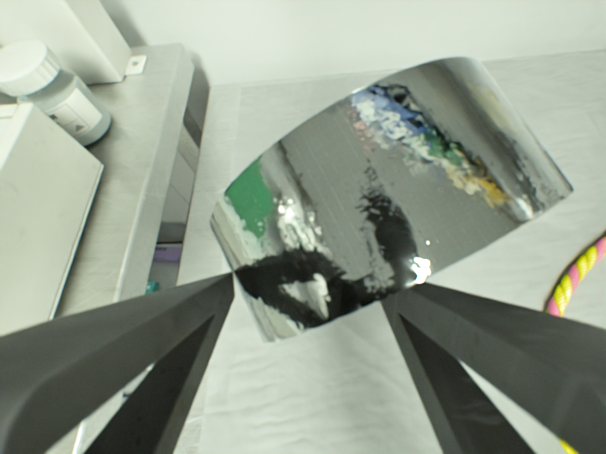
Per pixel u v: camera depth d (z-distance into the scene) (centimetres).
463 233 7.0
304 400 27.6
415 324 8.2
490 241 7.0
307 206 7.9
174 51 40.0
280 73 50.4
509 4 40.8
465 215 7.1
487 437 6.6
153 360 6.2
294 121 41.8
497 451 6.3
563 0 40.4
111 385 5.1
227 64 49.0
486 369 5.4
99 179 32.2
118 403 26.0
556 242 31.1
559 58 41.4
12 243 22.4
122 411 7.1
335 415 26.9
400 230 7.2
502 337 5.0
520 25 43.3
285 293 8.6
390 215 7.3
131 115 35.8
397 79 7.9
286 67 49.4
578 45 45.9
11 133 23.1
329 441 26.2
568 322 5.6
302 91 44.1
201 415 28.1
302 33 44.4
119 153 33.5
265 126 42.0
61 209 26.5
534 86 39.8
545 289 29.4
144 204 30.8
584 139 35.8
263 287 9.2
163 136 34.9
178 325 7.2
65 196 27.0
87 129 32.7
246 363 29.5
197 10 41.7
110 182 31.9
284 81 45.5
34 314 23.8
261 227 8.8
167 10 41.7
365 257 7.4
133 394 7.5
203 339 8.7
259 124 42.3
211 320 9.3
